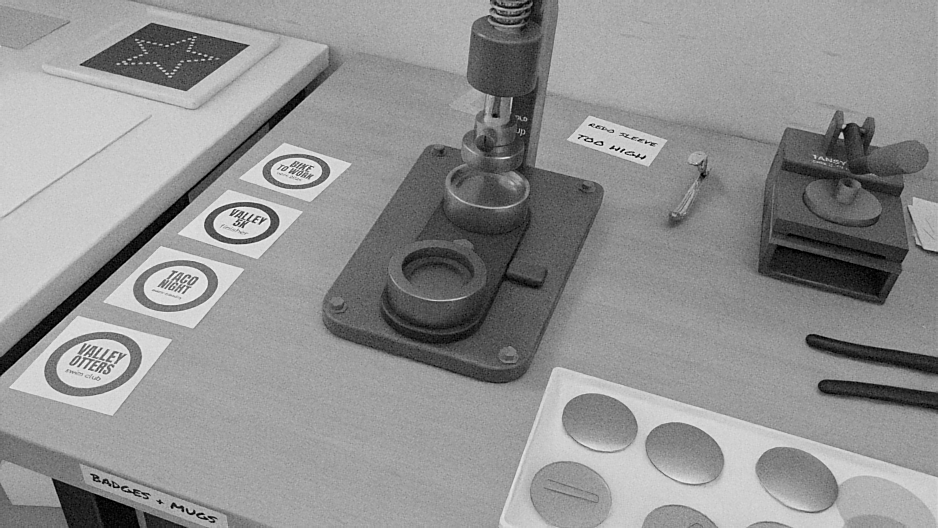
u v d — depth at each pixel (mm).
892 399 681
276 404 634
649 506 585
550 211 835
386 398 648
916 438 659
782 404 677
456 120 1003
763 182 947
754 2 937
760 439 642
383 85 1059
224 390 641
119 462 582
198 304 714
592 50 1030
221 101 993
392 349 682
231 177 869
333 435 616
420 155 900
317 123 971
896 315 778
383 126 977
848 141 816
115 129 920
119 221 797
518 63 681
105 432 601
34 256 747
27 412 610
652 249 829
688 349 719
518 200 770
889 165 634
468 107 1030
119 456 586
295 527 553
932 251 865
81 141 895
